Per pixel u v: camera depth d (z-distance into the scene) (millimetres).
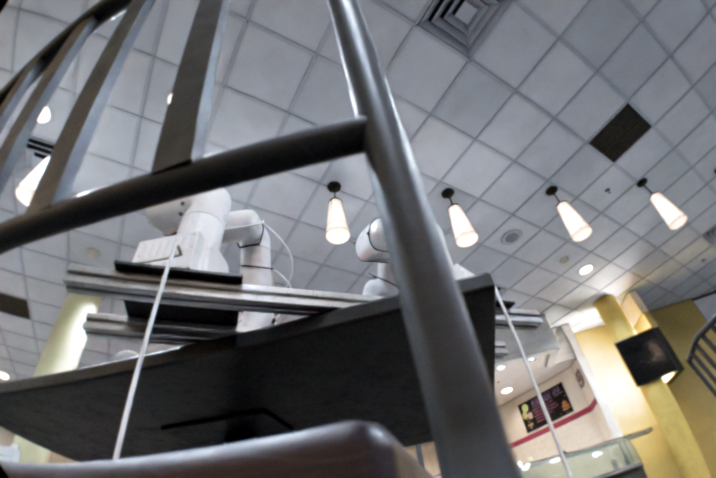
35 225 165
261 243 980
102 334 557
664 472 5468
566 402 6959
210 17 239
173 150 166
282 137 159
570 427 6734
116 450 299
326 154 159
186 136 169
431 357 99
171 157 164
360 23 201
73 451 884
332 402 762
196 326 603
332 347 595
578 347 6793
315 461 115
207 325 611
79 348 4269
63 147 192
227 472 119
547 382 7470
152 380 613
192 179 160
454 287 111
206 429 787
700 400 6002
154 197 163
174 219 712
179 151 164
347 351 610
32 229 165
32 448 3227
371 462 112
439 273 112
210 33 224
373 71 172
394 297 558
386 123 150
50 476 134
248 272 933
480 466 81
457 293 111
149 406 691
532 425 7431
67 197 176
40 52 340
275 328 574
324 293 584
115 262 488
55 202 168
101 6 327
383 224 132
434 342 100
